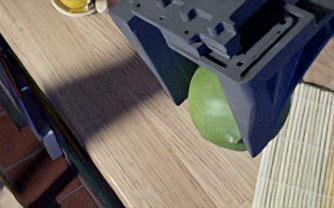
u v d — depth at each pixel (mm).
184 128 646
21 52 686
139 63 681
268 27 281
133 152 634
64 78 672
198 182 620
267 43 275
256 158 632
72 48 689
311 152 628
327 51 690
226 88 284
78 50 688
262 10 292
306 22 274
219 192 616
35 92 785
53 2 704
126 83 670
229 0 276
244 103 280
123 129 645
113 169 626
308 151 627
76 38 695
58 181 1568
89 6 705
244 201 612
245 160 631
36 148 1608
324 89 668
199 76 359
